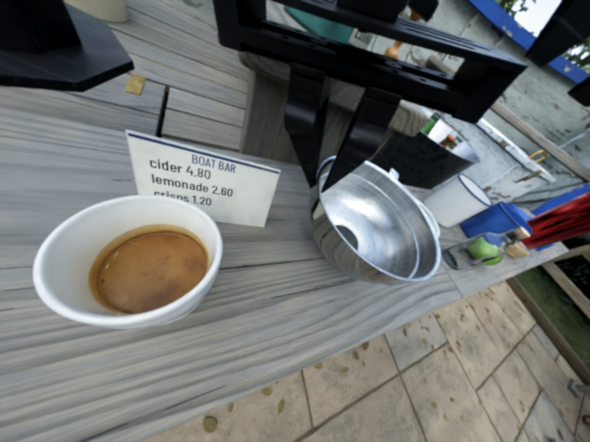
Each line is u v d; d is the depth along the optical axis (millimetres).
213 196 153
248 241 174
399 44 218
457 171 572
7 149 131
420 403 1022
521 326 1912
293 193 236
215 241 100
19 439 79
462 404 1130
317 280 183
